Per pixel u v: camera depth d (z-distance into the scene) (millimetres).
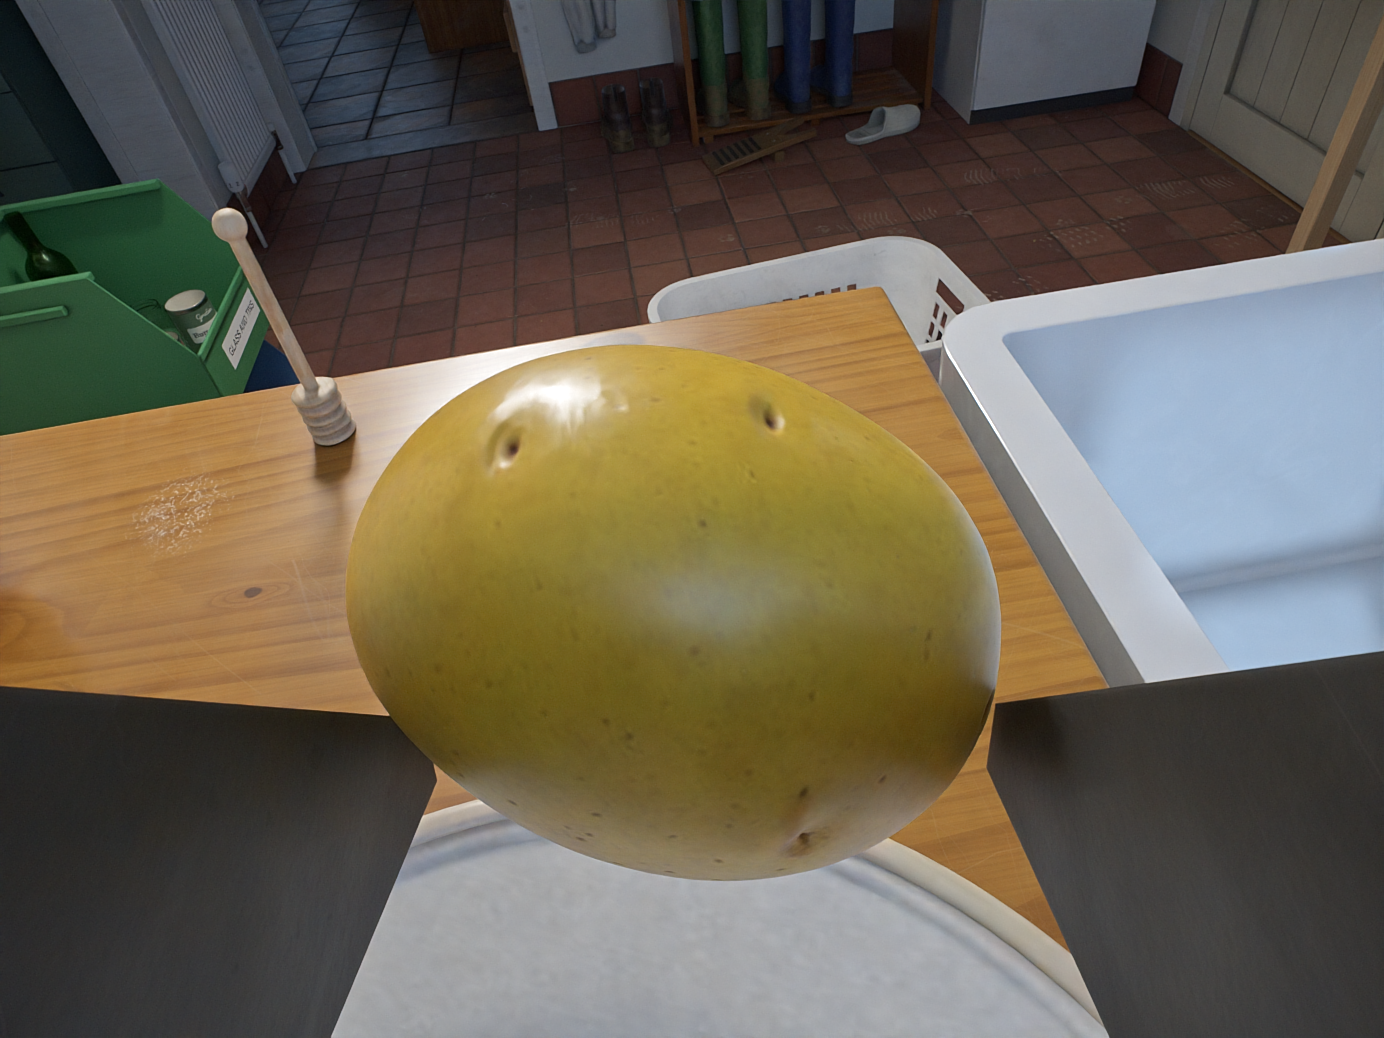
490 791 94
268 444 402
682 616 80
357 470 381
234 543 357
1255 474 514
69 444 420
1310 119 2058
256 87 2796
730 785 85
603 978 199
